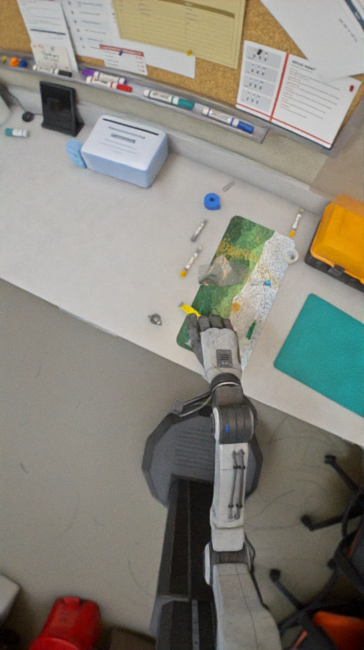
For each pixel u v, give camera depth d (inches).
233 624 14.91
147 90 29.11
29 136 41.18
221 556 24.49
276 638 13.64
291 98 24.80
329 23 16.77
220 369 26.87
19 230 39.38
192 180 40.18
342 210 32.35
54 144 40.95
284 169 35.57
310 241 39.26
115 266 38.78
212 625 21.48
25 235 39.29
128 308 38.17
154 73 28.34
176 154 40.66
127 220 39.50
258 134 29.20
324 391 36.91
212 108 29.57
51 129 40.85
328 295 38.44
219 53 23.23
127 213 39.61
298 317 37.95
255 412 24.87
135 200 39.83
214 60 24.17
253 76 24.34
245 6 18.13
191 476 58.54
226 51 22.76
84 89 35.07
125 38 24.77
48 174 40.36
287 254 38.94
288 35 19.17
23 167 40.54
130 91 29.52
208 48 23.11
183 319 38.03
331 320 37.92
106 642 61.66
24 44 28.86
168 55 25.43
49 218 39.56
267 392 37.05
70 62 29.30
